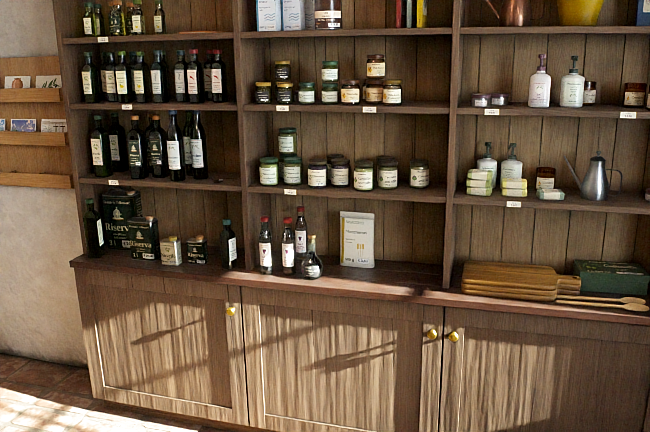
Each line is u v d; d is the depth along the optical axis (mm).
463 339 2109
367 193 2148
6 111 2799
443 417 2215
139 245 2471
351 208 2436
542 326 2016
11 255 3050
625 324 1935
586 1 1824
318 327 2269
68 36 2365
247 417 2472
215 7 2370
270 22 2100
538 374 2074
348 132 2354
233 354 2404
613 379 2003
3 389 2912
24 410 2744
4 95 2703
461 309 2081
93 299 2545
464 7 2087
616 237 2175
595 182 1982
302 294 2242
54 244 2948
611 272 2077
